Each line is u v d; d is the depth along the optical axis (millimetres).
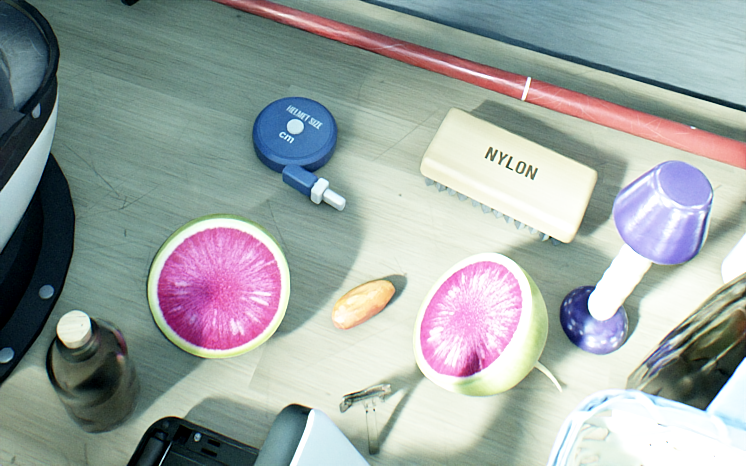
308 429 331
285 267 472
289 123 578
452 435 463
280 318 472
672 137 584
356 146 593
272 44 655
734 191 588
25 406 458
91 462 441
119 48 642
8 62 466
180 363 480
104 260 520
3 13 492
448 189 570
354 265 529
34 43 475
